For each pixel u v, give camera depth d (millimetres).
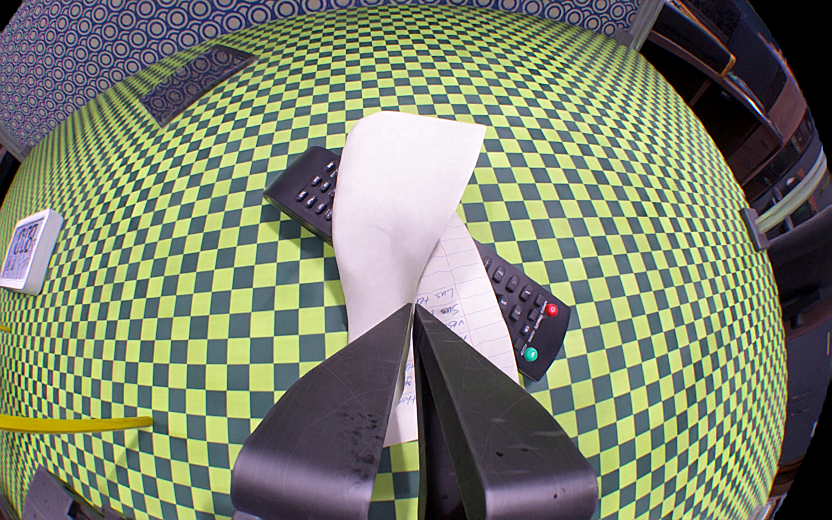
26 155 293
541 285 156
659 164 195
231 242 172
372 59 245
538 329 136
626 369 135
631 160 194
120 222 186
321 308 155
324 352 147
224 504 116
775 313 130
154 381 140
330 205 152
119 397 135
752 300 140
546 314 138
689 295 148
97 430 88
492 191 180
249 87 238
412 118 150
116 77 299
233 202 184
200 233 176
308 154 164
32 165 270
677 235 167
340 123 208
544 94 223
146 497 112
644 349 138
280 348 148
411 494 120
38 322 154
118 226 184
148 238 178
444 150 129
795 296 152
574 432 125
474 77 230
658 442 115
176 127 225
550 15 307
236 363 145
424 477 61
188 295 160
